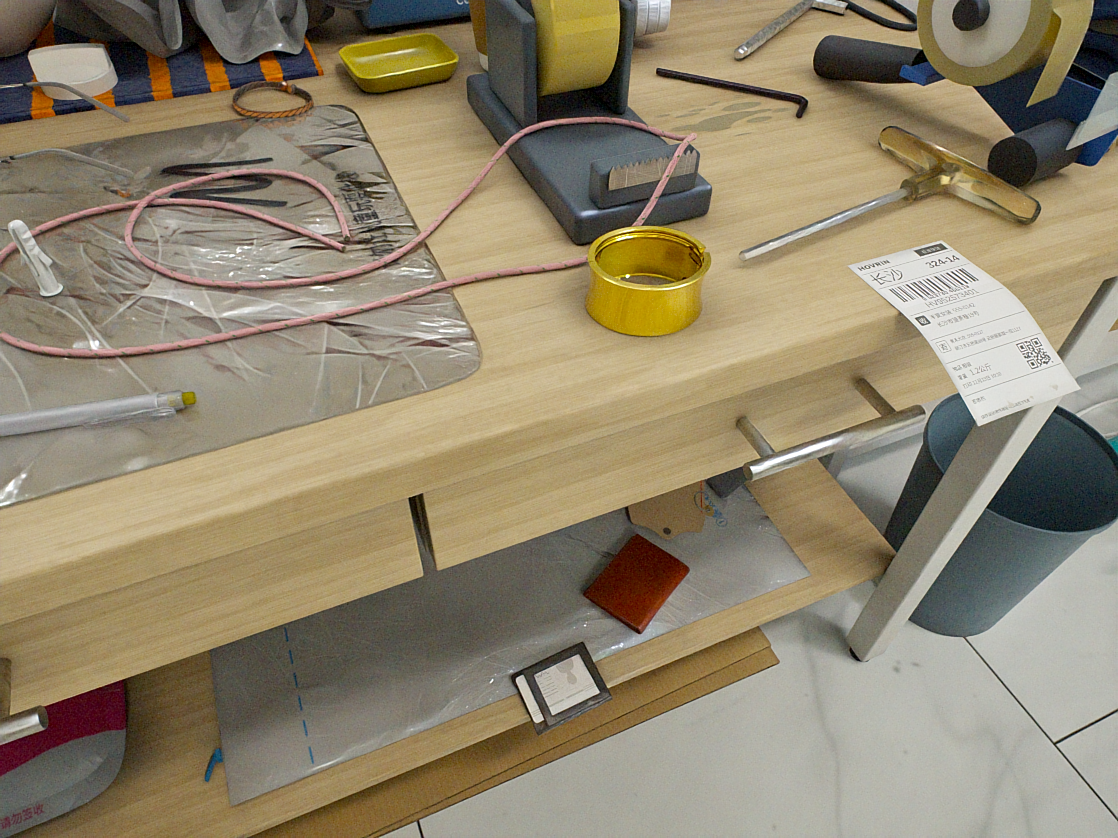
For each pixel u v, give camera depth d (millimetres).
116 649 421
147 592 400
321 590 458
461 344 434
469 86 615
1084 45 1173
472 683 871
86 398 401
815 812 972
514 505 477
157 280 469
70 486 362
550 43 510
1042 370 451
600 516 1030
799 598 951
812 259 496
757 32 748
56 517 350
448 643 903
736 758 1015
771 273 485
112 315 445
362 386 411
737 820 964
